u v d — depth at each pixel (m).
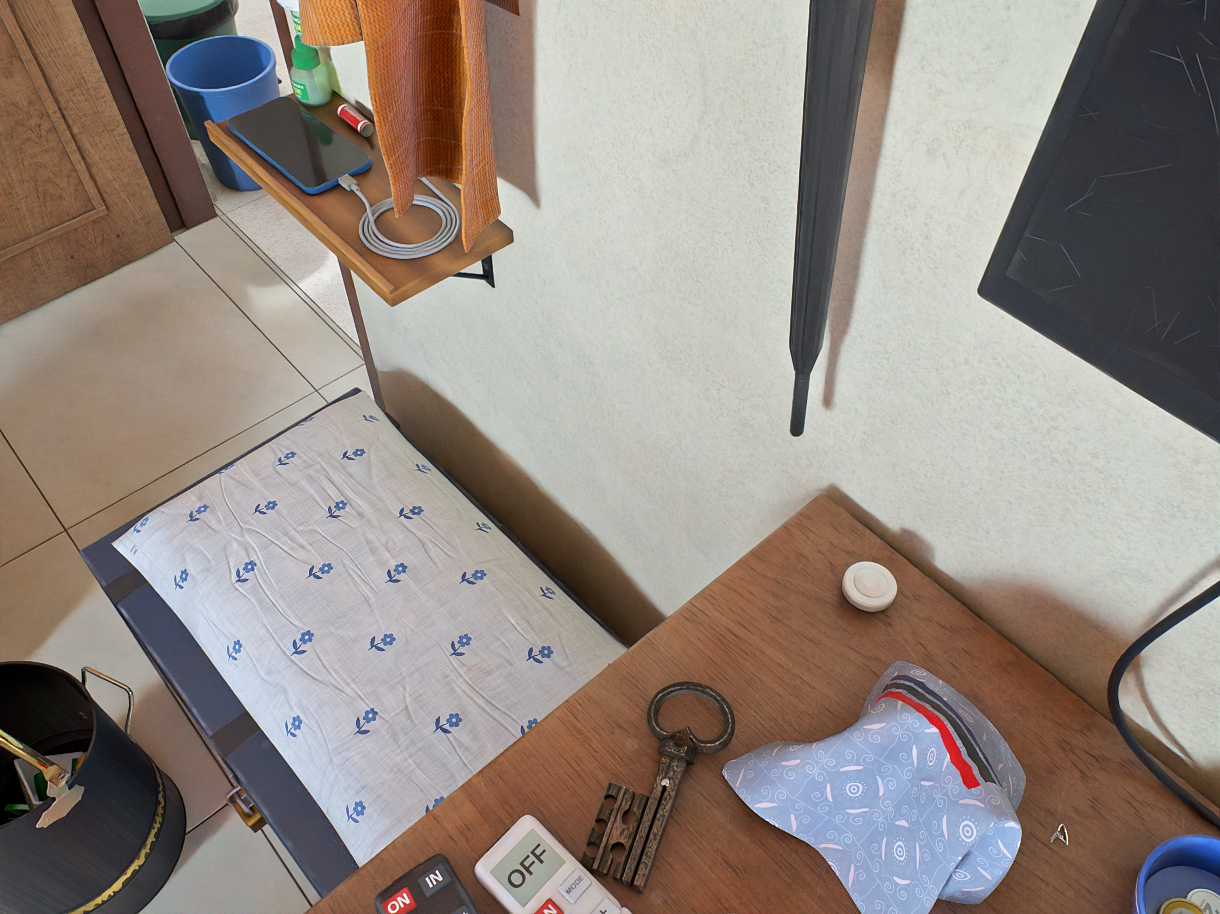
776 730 0.608
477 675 1.008
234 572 1.079
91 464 1.731
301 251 2.099
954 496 0.638
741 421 0.785
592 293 0.859
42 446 1.754
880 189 0.550
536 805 0.577
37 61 1.702
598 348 0.904
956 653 0.643
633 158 0.710
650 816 0.559
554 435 1.090
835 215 0.532
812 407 0.704
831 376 0.669
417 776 0.954
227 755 1.061
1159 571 0.542
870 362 0.632
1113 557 0.562
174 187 2.056
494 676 1.011
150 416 1.802
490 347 1.097
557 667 1.030
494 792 0.581
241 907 1.280
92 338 1.925
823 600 0.667
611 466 1.018
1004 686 0.629
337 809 0.958
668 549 1.019
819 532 0.702
